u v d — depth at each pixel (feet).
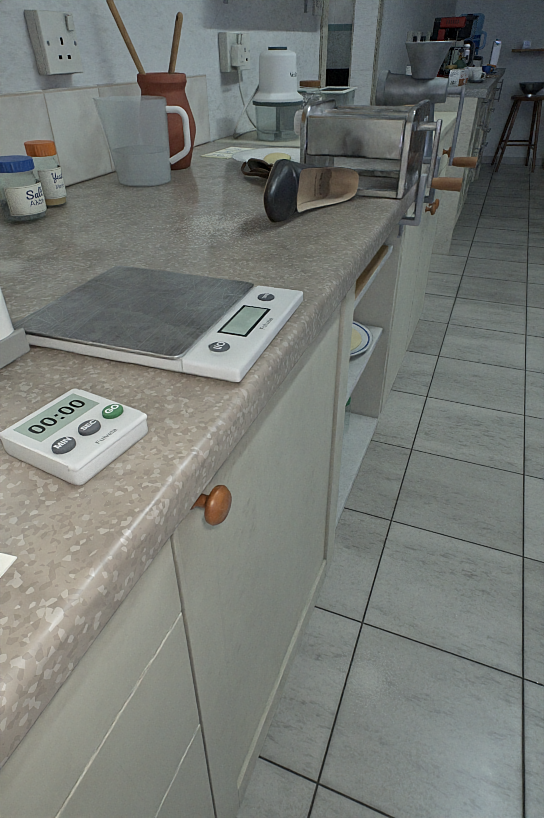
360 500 5.183
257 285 1.960
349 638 3.987
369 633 4.019
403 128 2.828
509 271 10.320
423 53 3.504
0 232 2.525
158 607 1.423
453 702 3.606
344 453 5.174
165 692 1.587
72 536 0.961
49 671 0.813
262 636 2.668
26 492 1.057
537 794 3.183
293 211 2.598
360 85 9.772
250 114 5.506
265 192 2.372
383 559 4.590
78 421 1.153
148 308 1.634
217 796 2.376
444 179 3.027
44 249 2.317
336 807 3.126
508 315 8.669
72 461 1.042
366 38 9.375
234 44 4.756
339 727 3.478
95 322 1.553
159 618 1.443
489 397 6.675
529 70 17.595
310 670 3.788
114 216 2.759
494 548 4.686
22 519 0.997
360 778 3.244
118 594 0.955
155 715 1.553
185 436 1.204
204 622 1.774
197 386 1.381
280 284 1.967
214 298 1.695
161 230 2.549
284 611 3.033
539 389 6.818
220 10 4.610
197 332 1.495
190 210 2.853
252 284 1.792
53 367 1.468
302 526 3.027
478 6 17.248
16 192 2.547
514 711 3.561
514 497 5.207
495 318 8.581
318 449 3.011
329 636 4.001
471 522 4.939
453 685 3.699
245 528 2.063
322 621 4.104
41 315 1.595
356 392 5.580
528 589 4.338
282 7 5.710
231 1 4.746
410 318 6.653
